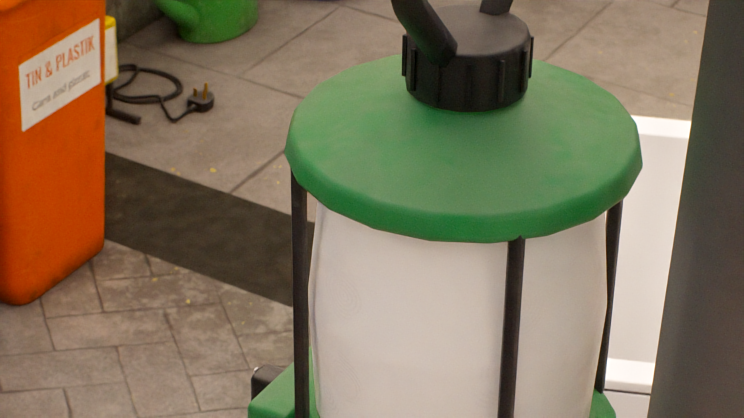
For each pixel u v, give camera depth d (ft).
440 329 1.483
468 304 1.471
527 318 1.488
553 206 1.416
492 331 1.485
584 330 1.543
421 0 1.352
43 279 10.137
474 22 1.476
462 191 1.415
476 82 1.442
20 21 9.130
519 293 1.446
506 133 1.452
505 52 1.438
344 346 1.537
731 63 1.298
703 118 1.347
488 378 1.507
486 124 1.457
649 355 8.516
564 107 1.500
